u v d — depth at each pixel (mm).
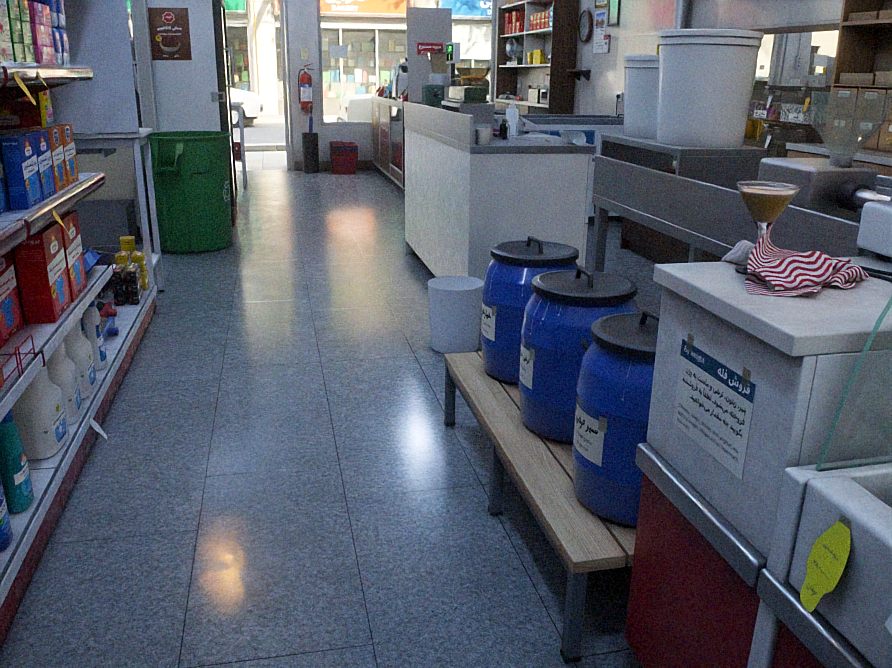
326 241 5693
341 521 2146
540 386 2011
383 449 2563
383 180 8961
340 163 9378
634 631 1512
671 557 1345
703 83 2057
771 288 1143
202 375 3161
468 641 1694
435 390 3045
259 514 2173
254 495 2271
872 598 861
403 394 3003
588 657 1650
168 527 2101
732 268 1284
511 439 2061
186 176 5073
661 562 1384
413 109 4698
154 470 2401
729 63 2031
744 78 2065
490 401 2299
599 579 1910
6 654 1619
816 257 1166
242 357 3366
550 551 2022
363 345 3535
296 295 4310
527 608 1803
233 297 4258
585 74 7483
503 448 2012
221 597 1823
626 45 6673
